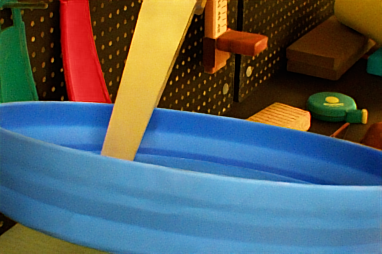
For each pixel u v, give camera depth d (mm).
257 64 1258
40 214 365
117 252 351
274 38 1286
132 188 341
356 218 358
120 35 951
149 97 487
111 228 351
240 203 339
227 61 1175
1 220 845
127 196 343
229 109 1209
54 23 852
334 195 350
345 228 356
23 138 363
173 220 343
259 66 1263
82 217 355
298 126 1146
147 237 347
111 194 345
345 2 1332
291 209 343
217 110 1180
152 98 487
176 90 1079
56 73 870
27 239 794
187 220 342
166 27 487
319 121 1193
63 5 845
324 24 1401
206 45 1079
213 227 343
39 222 366
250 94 1260
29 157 360
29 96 822
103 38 925
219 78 1166
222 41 1071
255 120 1139
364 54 1382
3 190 384
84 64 890
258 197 340
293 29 1338
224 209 340
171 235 346
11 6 777
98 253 778
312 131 1168
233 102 1237
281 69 1330
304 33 1377
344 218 355
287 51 1314
